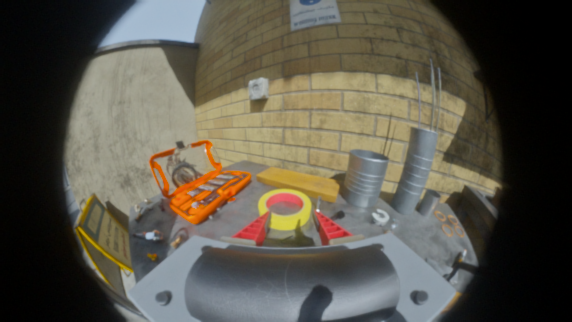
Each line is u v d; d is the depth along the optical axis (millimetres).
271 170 417
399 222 185
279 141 513
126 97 325
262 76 455
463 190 119
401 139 273
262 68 441
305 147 460
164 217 197
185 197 232
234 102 584
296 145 478
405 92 220
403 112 245
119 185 384
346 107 340
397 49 172
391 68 215
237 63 497
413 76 182
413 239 133
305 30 294
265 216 122
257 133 563
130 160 465
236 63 500
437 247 85
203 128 844
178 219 204
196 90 783
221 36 488
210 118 750
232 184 306
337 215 222
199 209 207
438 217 147
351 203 268
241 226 214
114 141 324
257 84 440
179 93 697
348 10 178
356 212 241
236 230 204
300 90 399
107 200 272
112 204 310
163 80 539
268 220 118
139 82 373
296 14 270
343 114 353
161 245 131
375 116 300
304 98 402
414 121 231
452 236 76
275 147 533
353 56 264
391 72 221
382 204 252
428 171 154
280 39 353
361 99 307
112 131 294
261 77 459
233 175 379
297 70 376
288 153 508
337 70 310
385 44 187
